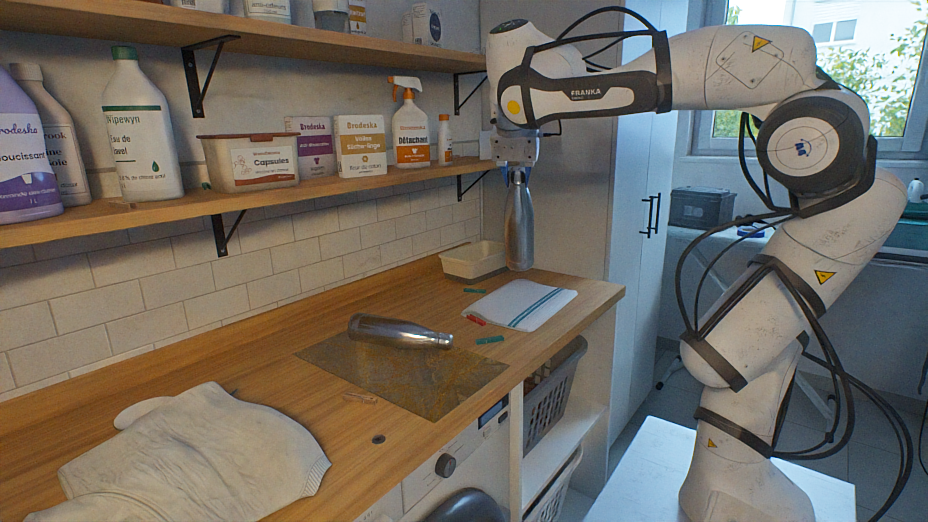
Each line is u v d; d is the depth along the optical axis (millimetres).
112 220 743
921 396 2259
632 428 2236
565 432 1522
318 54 1145
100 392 959
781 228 651
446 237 1786
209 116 1062
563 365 1421
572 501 1780
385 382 989
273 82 1168
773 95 596
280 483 674
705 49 615
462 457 969
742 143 691
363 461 762
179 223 1043
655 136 1845
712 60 609
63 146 800
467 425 899
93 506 628
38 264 866
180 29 818
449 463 895
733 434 738
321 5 1058
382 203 1506
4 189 667
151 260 1010
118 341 984
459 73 1666
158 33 847
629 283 1863
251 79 1124
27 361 874
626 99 663
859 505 1766
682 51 629
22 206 687
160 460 682
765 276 662
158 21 754
